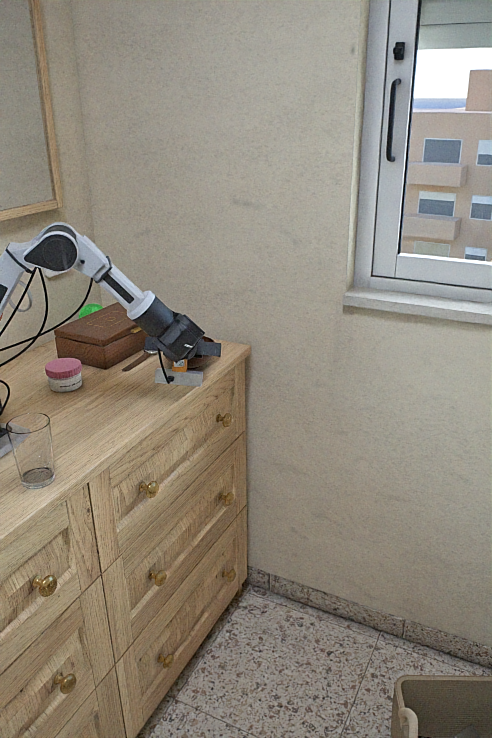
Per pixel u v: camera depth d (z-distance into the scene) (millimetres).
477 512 1412
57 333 1399
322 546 1665
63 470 999
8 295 953
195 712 1459
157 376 1162
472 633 1546
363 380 1420
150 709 1372
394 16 1162
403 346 1343
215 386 1382
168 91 1370
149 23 1329
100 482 1052
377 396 1418
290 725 1425
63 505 974
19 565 905
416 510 1485
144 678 1332
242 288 1476
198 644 1551
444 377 1327
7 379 1327
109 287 988
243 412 1547
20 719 967
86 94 1471
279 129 1288
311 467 1582
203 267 1504
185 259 1519
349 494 1559
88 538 1049
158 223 1516
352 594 1681
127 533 1158
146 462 1190
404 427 1416
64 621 1028
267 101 1277
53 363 1276
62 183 1483
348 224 1297
